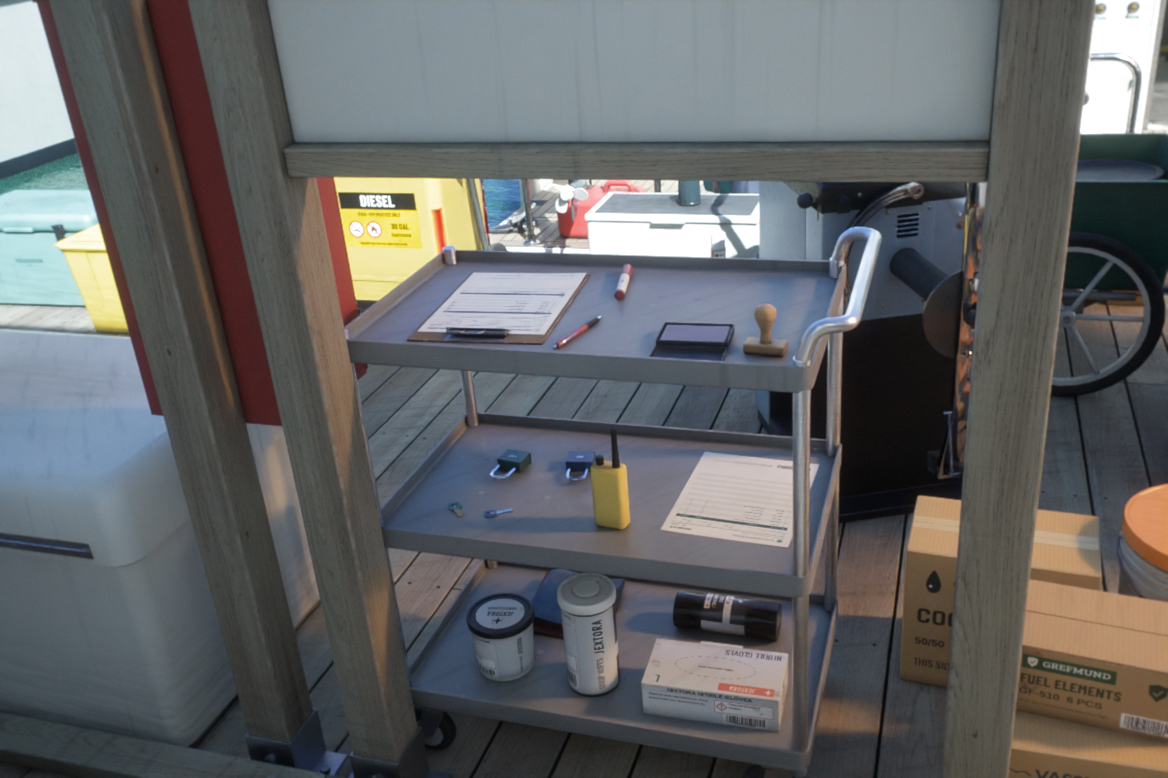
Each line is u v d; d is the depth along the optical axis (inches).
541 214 212.45
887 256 100.35
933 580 82.70
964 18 47.80
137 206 63.51
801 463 62.85
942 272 94.32
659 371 63.00
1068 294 126.28
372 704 75.68
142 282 65.83
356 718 76.80
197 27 57.36
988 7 47.34
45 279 182.03
